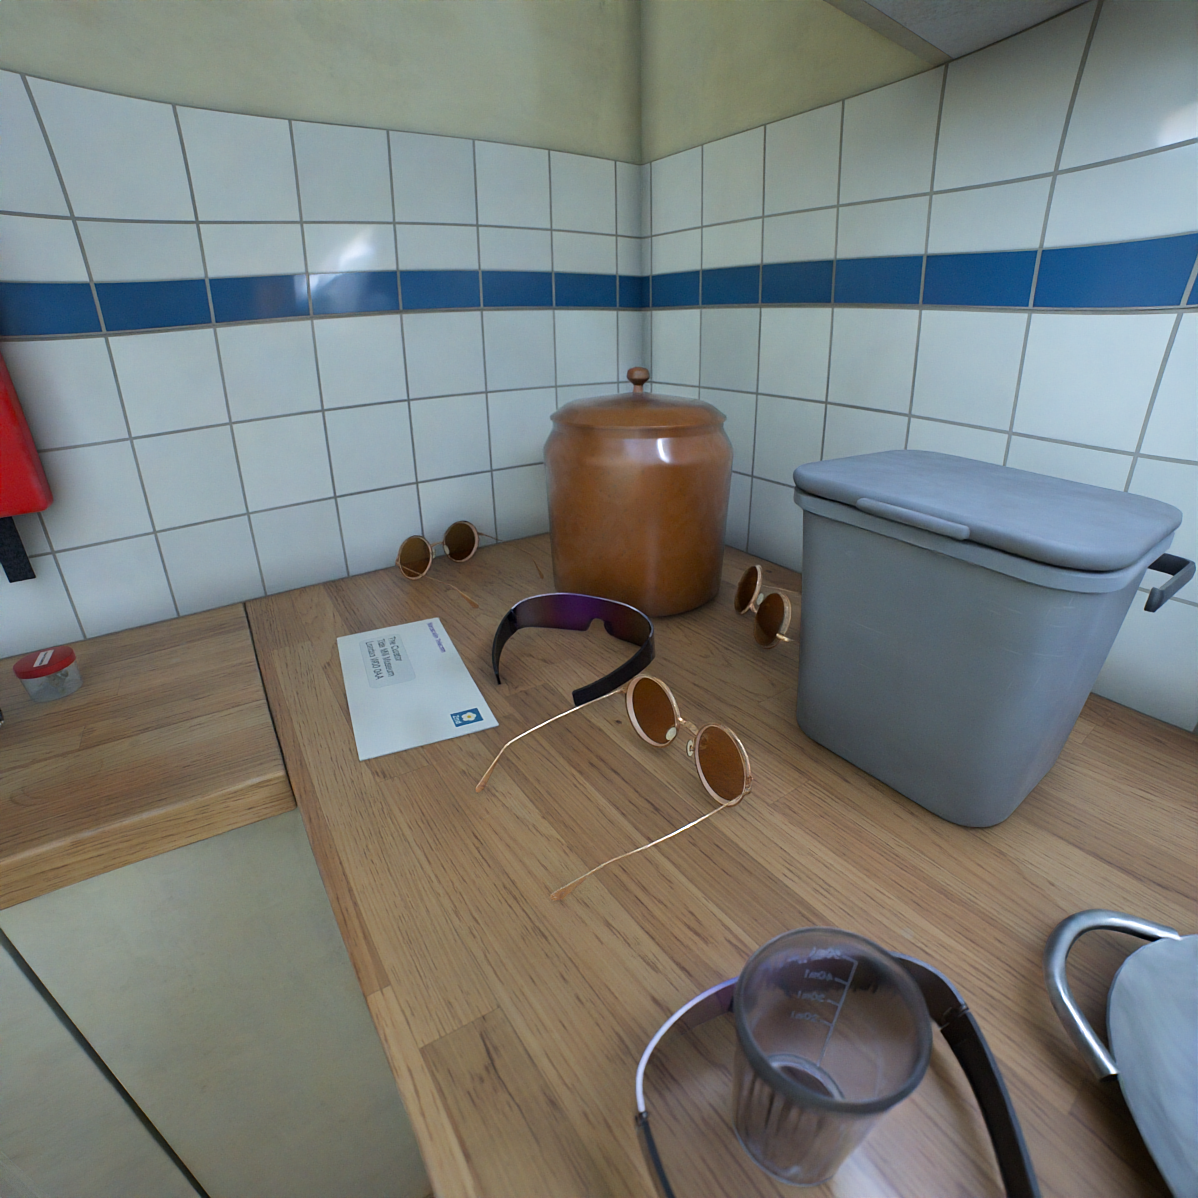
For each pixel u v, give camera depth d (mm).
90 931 402
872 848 348
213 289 578
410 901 321
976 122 448
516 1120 216
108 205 505
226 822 408
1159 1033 226
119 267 525
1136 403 411
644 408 584
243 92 536
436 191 669
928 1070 225
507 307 772
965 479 379
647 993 270
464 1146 207
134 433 582
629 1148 206
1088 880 308
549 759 441
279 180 576
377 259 663
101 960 413
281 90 552
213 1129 527
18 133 459
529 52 670
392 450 756
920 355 556
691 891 328
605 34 710
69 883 355
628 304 870
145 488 606
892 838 354
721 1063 236
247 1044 517
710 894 325
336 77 574
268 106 551
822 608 406
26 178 470
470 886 333
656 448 575
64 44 462
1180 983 241
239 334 609
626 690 466
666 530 605
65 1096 430
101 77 479
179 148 519
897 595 351
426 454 783
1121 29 367
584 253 804
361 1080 623
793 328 675
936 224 502
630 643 603
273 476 683
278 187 578
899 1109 213
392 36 587
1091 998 247
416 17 592
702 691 521
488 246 729
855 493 349
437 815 386
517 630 611
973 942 280
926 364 553
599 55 717
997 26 404
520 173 715
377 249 658
